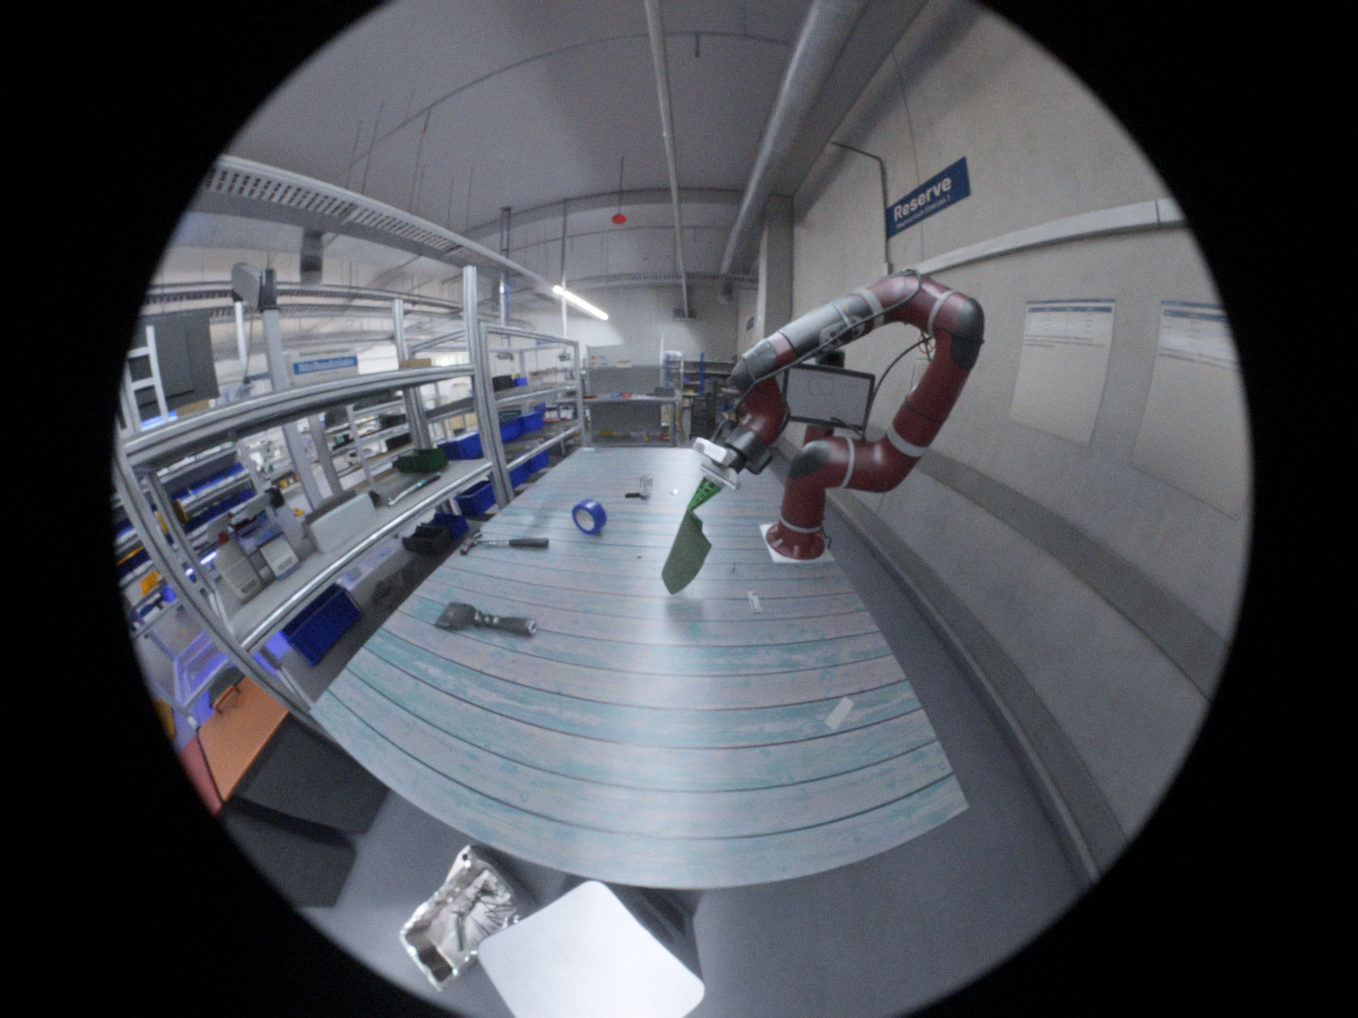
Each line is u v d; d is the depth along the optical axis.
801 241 2.739
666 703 0.390
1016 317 0.562
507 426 1.657
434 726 0.259
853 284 1.872
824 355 0.571
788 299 3.433
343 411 1.331
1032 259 0.367
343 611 0.482
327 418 1.241
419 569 0.852
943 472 1.172
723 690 0.414
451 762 0.217
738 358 8.262
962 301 0.244
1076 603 0.346
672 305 8.069
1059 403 0.453
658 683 0.426
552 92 0.799
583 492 1.174
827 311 0.393
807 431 0.679
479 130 0.956
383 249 1.668
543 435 1.775
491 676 0.385
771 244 3.055
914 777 0.203
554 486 1.227
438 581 0.585
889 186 1.000
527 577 0.660
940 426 0.398
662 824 0.206
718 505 1.091
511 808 0.188
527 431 1.895
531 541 0.775
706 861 0.158
